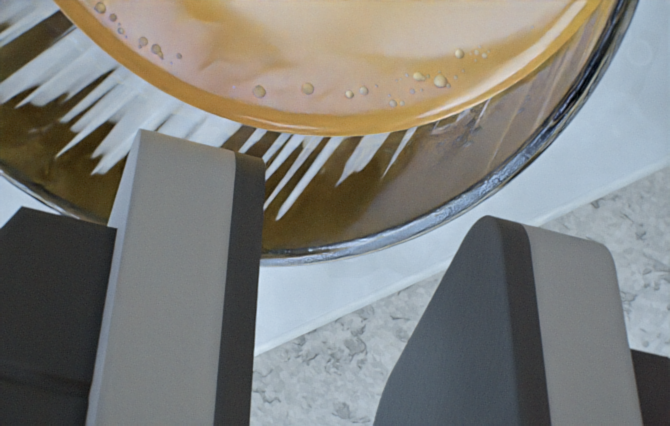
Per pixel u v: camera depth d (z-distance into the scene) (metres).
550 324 0.073
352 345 0.972
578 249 0.078
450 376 0.080
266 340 0.288
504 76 0.128
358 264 0.273
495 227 0.078
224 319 0.067
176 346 0.065
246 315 0.067
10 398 0.065
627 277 0.882
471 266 0.081
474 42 0.128
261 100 0.138
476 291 0.079
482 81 0.129
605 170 0.248
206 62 0.138
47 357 0.067
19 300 0.069
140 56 0.140
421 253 0.268
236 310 0.067
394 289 0.275
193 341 0.065
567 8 0.124
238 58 0.136
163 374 0.063
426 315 0.087
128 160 0.079
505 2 0.125
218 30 0.136
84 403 0.066
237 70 0.137
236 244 0.070
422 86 0.131
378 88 0.133
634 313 0.891
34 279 0.070
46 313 0.069
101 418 0.061
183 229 0.070
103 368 0.062
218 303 0.067
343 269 0.275
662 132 0.242
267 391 1.012
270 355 0.998
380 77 0.132
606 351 0.073
